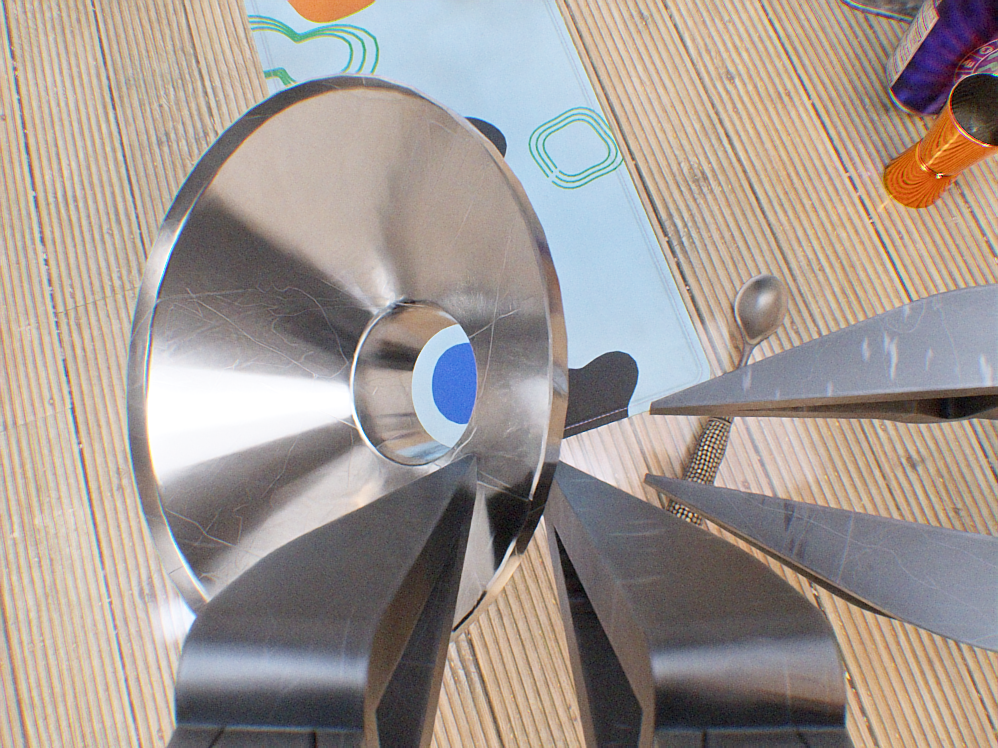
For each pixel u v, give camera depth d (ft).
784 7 1.564
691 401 0.486
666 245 1.439
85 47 1.593
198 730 0.223
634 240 1.436
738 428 1.349
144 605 1.303
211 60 1.573
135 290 1.449
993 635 0.371
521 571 1.299
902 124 1.489
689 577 0.265
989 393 0.420
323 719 0.222
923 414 0.508
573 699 1.246
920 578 0.395
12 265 1.471
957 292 0.416
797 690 0.220
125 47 1.589
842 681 0.221
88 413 1.392
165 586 1.310
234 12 1.602
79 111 1.553
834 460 1.329
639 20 1.565
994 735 1.210
